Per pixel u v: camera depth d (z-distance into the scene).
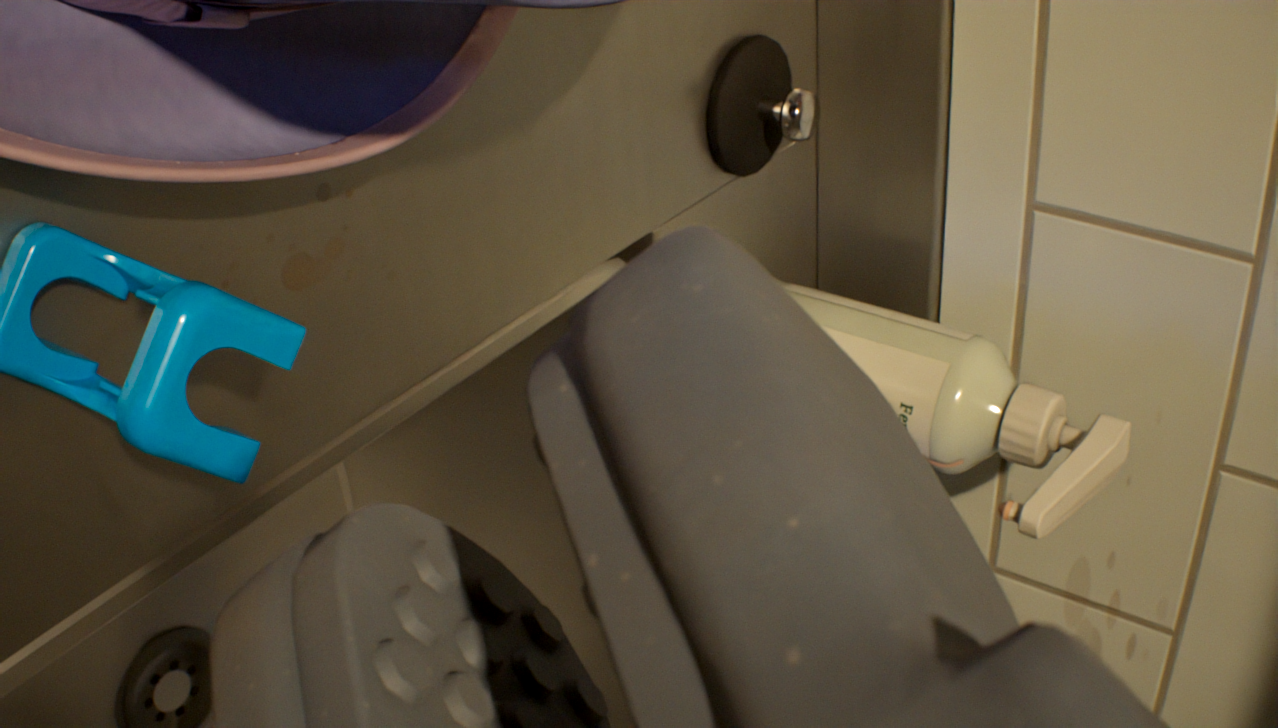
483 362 0.430
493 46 0.366
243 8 0.283
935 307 0.585
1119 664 0.616
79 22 0.267
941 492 0.057
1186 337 0.516
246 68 0.308
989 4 0.502
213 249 0.324
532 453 0.578
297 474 0.373
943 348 0.505
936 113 0.532
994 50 0.511
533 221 0.429
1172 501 0.556
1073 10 0.482
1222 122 0.465
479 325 0.421
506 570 0.071
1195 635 0.580
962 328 0.584
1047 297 0.549
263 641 0.056
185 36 0.292
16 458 0.291
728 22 0.492
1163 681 0.603
